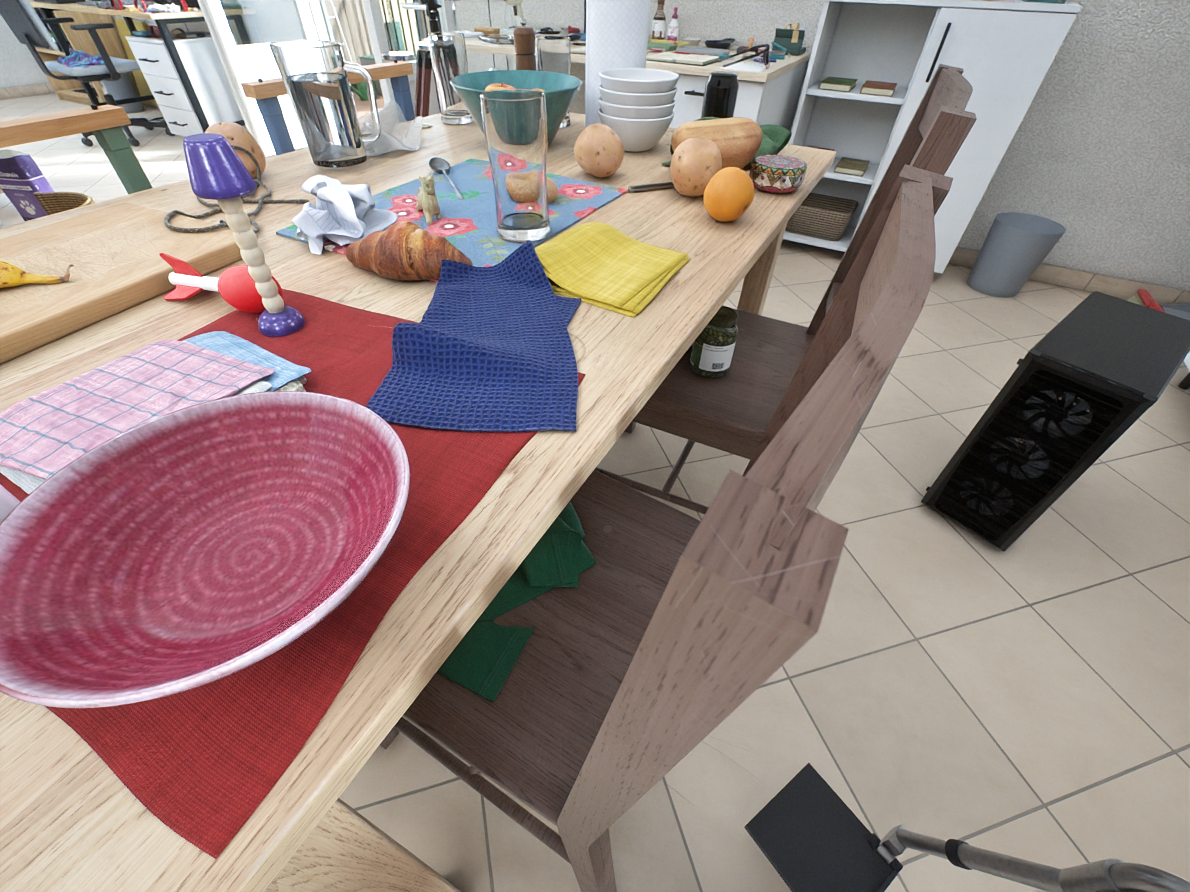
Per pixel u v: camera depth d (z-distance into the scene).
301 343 0.494
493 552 0.325
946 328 2.025
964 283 2.319
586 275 0.594
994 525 1.217
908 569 1.208
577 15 2.626
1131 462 1.489
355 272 0.608
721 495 0.137
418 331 0.447
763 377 0.977
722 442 0.923
